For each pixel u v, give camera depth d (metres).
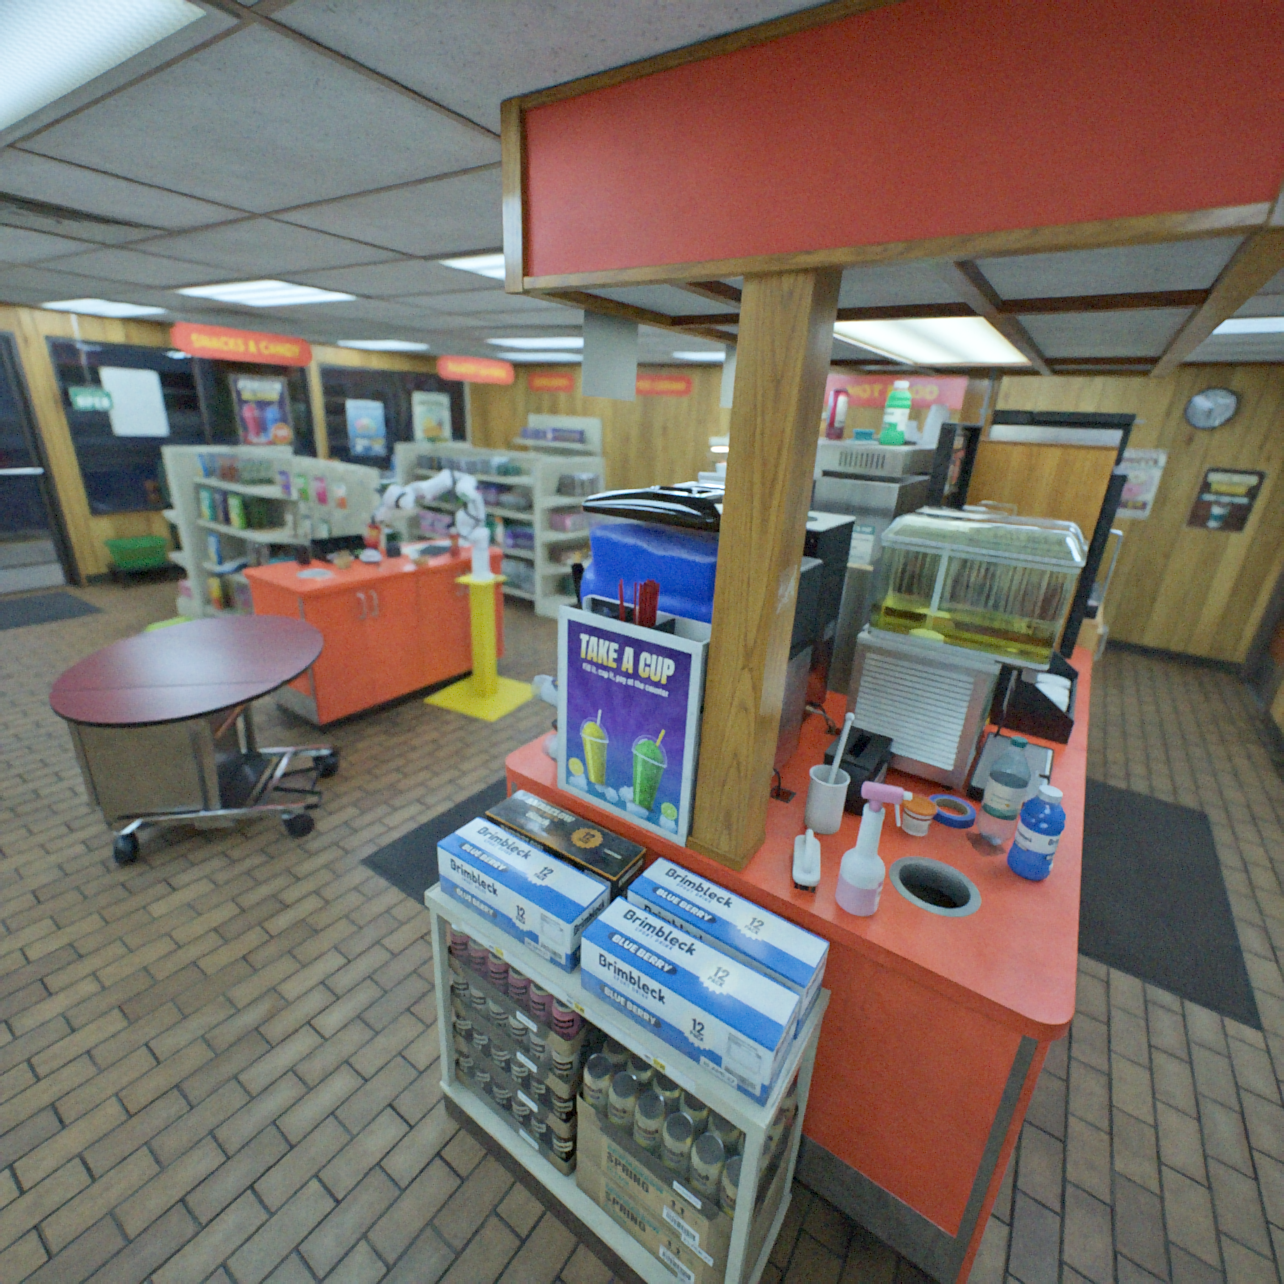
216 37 1.049
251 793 2.855
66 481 5.673
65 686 2.330
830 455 2.218
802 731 2.017
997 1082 1.167
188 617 5.043
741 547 1.184
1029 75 0.788
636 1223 1.367
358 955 2.179
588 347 1.560
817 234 0.964
